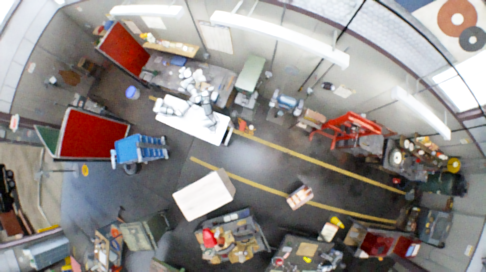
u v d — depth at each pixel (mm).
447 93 914
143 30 2172
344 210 3118
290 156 3341
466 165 1449
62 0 1263
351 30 1049
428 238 1836
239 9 1328
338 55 1085
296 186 3235
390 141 2506
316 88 2263
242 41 1853
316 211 3133
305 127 3087
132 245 2032
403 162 2429
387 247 1889
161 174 3264
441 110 1096
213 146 3375
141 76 2697
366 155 2840
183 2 1381
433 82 960
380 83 1449
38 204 2694
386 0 668
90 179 3184
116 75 3699
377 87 1540
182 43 2303
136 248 2018
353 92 1899
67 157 1630
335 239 2994
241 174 3281
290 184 3243
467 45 367
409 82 1149
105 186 3171
